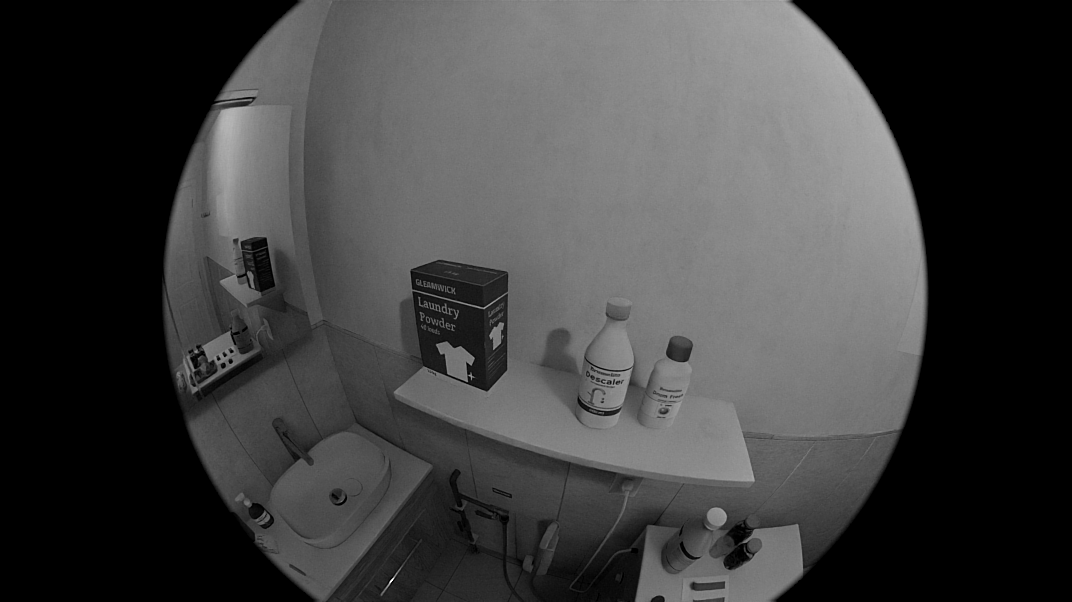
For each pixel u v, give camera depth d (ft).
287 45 1.226
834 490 1.455
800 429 1.462
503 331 1.616
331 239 2.213
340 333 2.615
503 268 1.758
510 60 1.300
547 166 1.468
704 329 1.497
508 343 1.941
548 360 1.888
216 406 1.303
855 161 0.856
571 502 2.389
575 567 3.097
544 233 1.604
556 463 2.218
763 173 1.125
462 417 1.411
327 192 2.052
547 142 1.421
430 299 1.487
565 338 1.791
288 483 1.801
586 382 1.338
